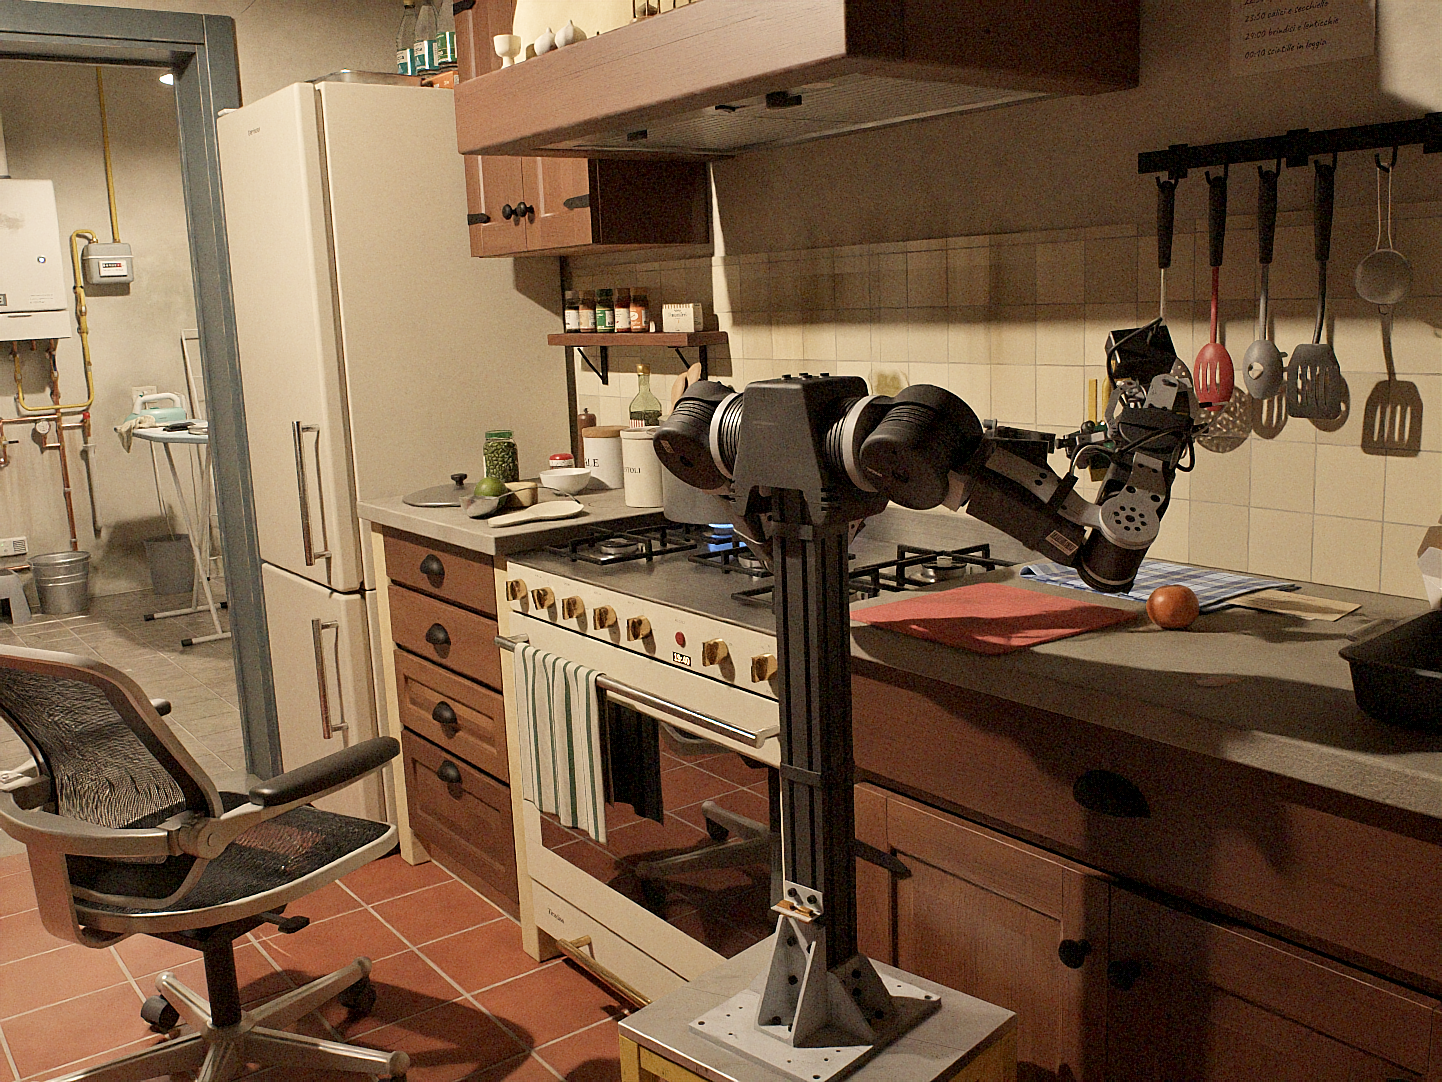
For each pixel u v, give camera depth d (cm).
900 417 133.5
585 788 229.1
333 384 303.4
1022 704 155.0
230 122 327.8
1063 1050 157.3
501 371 328.8
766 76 176.0
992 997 166.0
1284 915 130.8
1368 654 132.8
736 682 199.4
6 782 212.4
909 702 170.5
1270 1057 134.4
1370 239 172.9
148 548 647.9
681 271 297.6
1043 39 183.7
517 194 293.6
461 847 294.6
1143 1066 147.8
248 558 364.4
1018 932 160.8
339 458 306.4
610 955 244.3
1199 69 190.1
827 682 149.9
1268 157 178.9
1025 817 157.1
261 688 371.5
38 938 289.7
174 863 198.1
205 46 340.2
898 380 247.2
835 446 138.4
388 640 312.0
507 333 328.5
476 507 271.9
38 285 594.9
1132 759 143.3
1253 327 188.2
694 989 166.4
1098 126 205.3
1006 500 130.5
